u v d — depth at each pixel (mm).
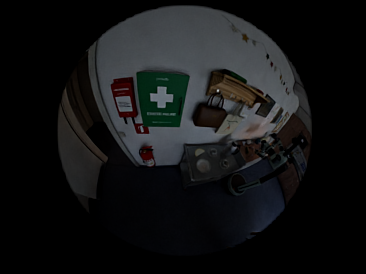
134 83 444
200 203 1114
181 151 1209
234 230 592
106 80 351
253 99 666
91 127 1753
